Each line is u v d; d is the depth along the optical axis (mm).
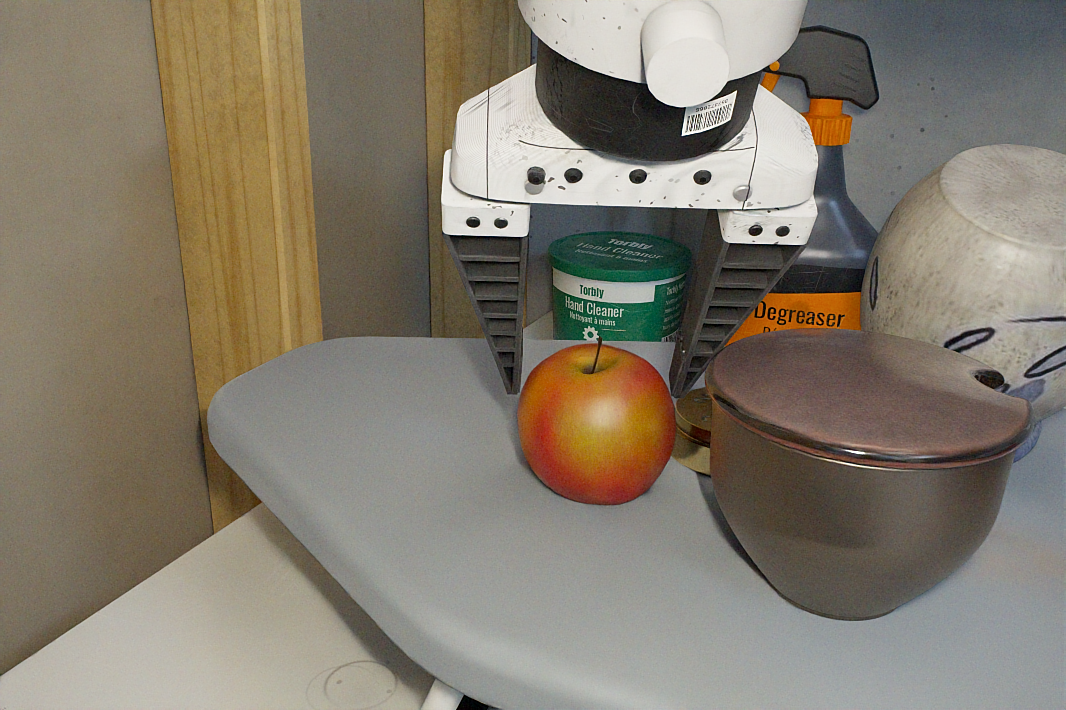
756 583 347
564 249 820
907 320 382
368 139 835
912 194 391
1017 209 363
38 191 567
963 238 361
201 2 591
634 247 829
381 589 347
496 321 361
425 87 895
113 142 607
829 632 323
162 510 701
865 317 411
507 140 284
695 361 381
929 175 391
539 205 922
